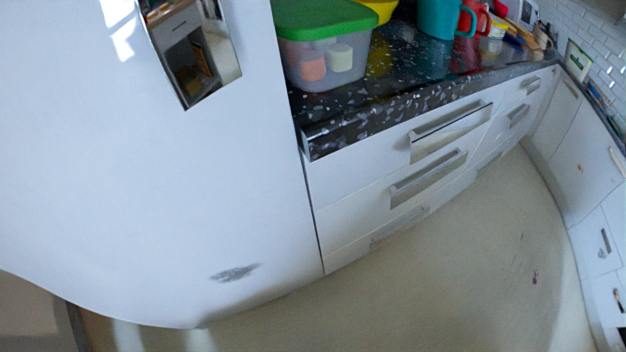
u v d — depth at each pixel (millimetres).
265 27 124
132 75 101
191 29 82
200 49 94
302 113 210
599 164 361
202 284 398
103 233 175
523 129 915
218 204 239
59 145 85
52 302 459
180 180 188
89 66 72
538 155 1083
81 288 211
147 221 202
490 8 597
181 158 172
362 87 224
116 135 122
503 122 536
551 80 650
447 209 1088
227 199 240
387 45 271
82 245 163
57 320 410
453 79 229
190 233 255
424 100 226
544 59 347
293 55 233
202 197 219
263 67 147
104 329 780
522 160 1184
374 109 207
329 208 374
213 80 111
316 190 311
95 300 263
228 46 103
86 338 643
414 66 242
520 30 368
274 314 916
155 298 364
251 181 237
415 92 217
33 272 95
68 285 182
